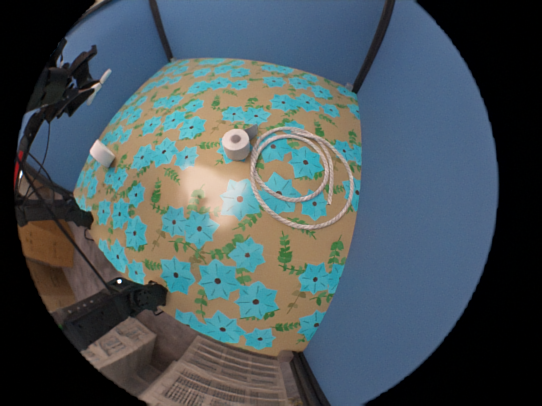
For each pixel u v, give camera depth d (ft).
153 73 1.986
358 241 0.917
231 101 1.539
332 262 0.970
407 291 0.302
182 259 0.984
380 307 0.401
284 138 1.347
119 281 0.552
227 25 1.386
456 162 0.205
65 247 2.197
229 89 1.629
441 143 0.306
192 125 1.423
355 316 0.524
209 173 1.227
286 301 0.878
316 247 1.017
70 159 1.006
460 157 0.175
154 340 2.047
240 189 1.178
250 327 0.799
